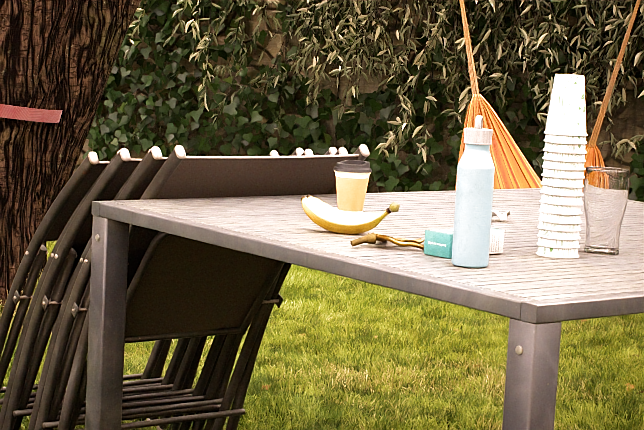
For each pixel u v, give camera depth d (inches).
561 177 118.31
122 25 262.24
